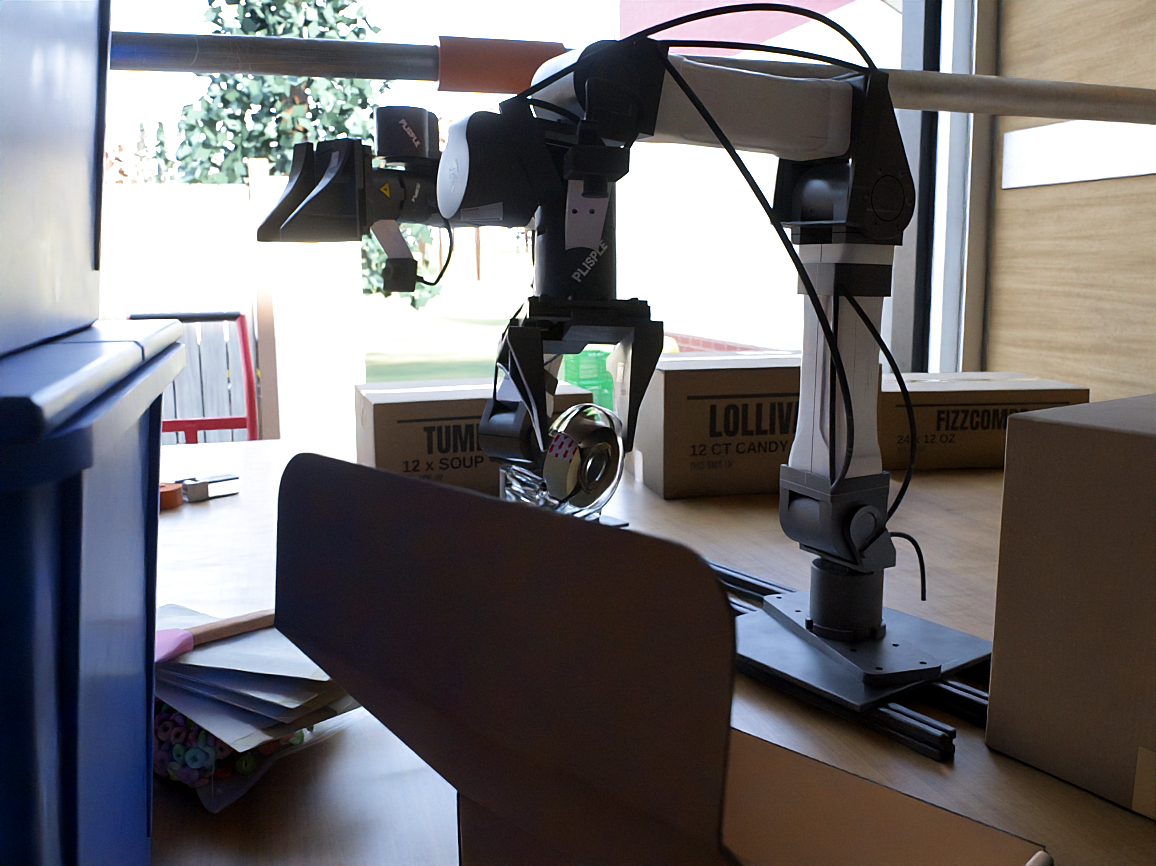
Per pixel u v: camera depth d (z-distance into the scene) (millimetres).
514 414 1254
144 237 5278
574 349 715
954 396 1709
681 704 268
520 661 314
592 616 291
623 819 302
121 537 440
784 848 568
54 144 400
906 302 2501
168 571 1170
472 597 330
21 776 280
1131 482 617
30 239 364
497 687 322
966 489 1573
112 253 5244
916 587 1096
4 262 327
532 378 626
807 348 825
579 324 634
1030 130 2072
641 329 640
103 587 394
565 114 634
